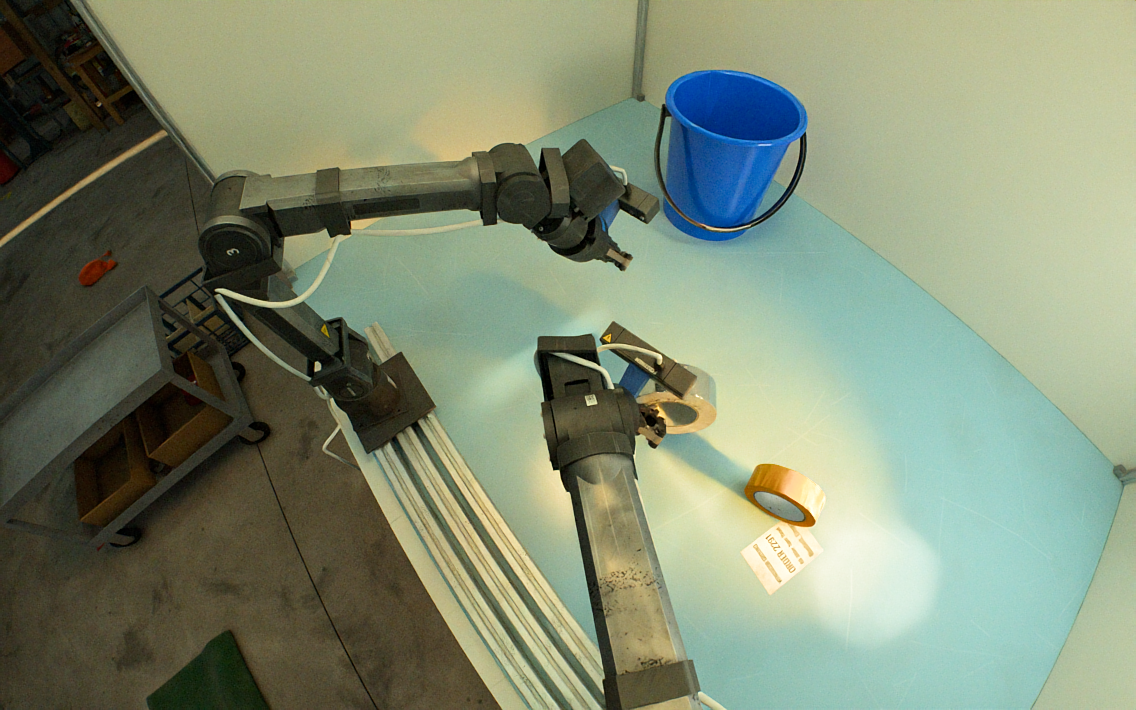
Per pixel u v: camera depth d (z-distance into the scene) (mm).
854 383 727
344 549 1376
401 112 819
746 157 698
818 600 557
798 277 850
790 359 756
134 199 2500
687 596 572
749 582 577
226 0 489
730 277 853
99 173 2774
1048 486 606
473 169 391
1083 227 509
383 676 1177
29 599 1194
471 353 780
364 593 1305
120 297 2018
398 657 1208
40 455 961
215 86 563
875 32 620
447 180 385
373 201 365
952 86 572
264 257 351
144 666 1130
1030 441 651
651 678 200
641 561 249
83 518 1124
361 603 1288
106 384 1085
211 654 1138
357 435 668
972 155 608
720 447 680
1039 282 613
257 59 579
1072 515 576
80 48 2582
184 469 1316
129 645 1161
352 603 1287
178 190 2490
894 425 684
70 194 2673
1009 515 590
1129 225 446
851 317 798
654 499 643
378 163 867
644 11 981
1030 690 453
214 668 1121
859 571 573
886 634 525
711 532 615
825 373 739
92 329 1150
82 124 3216
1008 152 555
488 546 606
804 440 679
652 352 445
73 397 1064
